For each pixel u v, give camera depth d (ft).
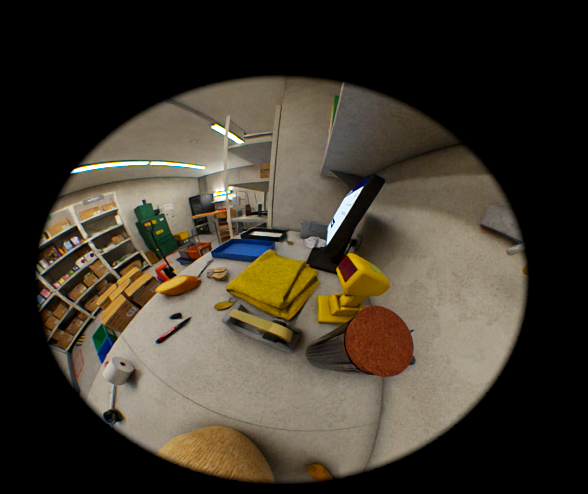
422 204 0.320
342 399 0.316
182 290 0.903
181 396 0.230
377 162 0.456
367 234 1.233
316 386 0.416
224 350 0.579
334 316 0.783
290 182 1.787
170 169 2.799
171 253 7.357
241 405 0.288
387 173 0.522
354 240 1.497
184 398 0.226
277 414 0.258
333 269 1.328
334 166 0.931
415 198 0.358
